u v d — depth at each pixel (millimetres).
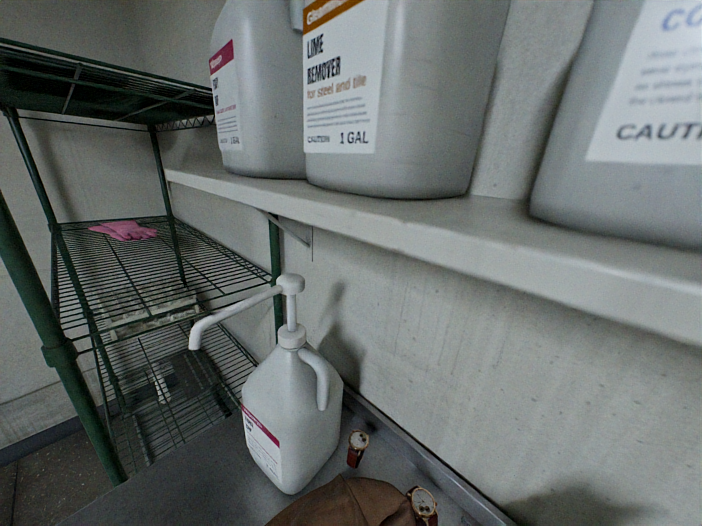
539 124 278
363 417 588
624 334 271
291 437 389
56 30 968
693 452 257
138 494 438
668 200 108
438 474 469
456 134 222
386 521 414
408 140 193
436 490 472
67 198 1116
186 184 365
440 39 176
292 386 398
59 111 937
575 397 315
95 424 490
